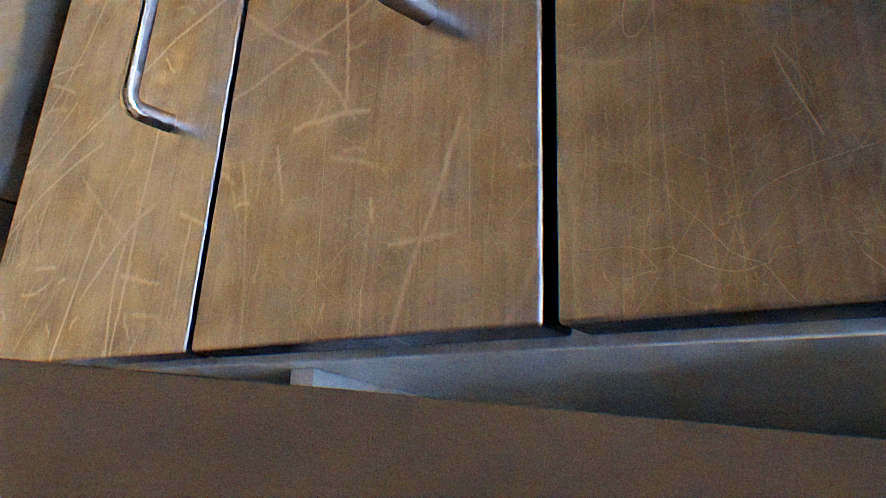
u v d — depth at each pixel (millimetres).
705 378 323
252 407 56
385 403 58
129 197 584
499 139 348
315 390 60
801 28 269
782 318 252
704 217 271
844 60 255
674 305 268
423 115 388
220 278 465
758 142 266
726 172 271
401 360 379
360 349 394
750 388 327
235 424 53
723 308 257
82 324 569
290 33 501
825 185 247
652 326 281
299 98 469
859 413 338
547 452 50
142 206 564
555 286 312
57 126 737
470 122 364
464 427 54
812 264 242
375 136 408
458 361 363
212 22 583
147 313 510
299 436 51
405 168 384
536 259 314
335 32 466
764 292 249
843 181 244
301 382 432
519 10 366
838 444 53
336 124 435
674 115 292
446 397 452
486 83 365
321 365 421
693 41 296
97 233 601
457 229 348
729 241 262
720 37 289
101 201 615
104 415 54
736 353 283
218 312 455
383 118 409
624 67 314
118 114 648
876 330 242
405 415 56
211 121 535
